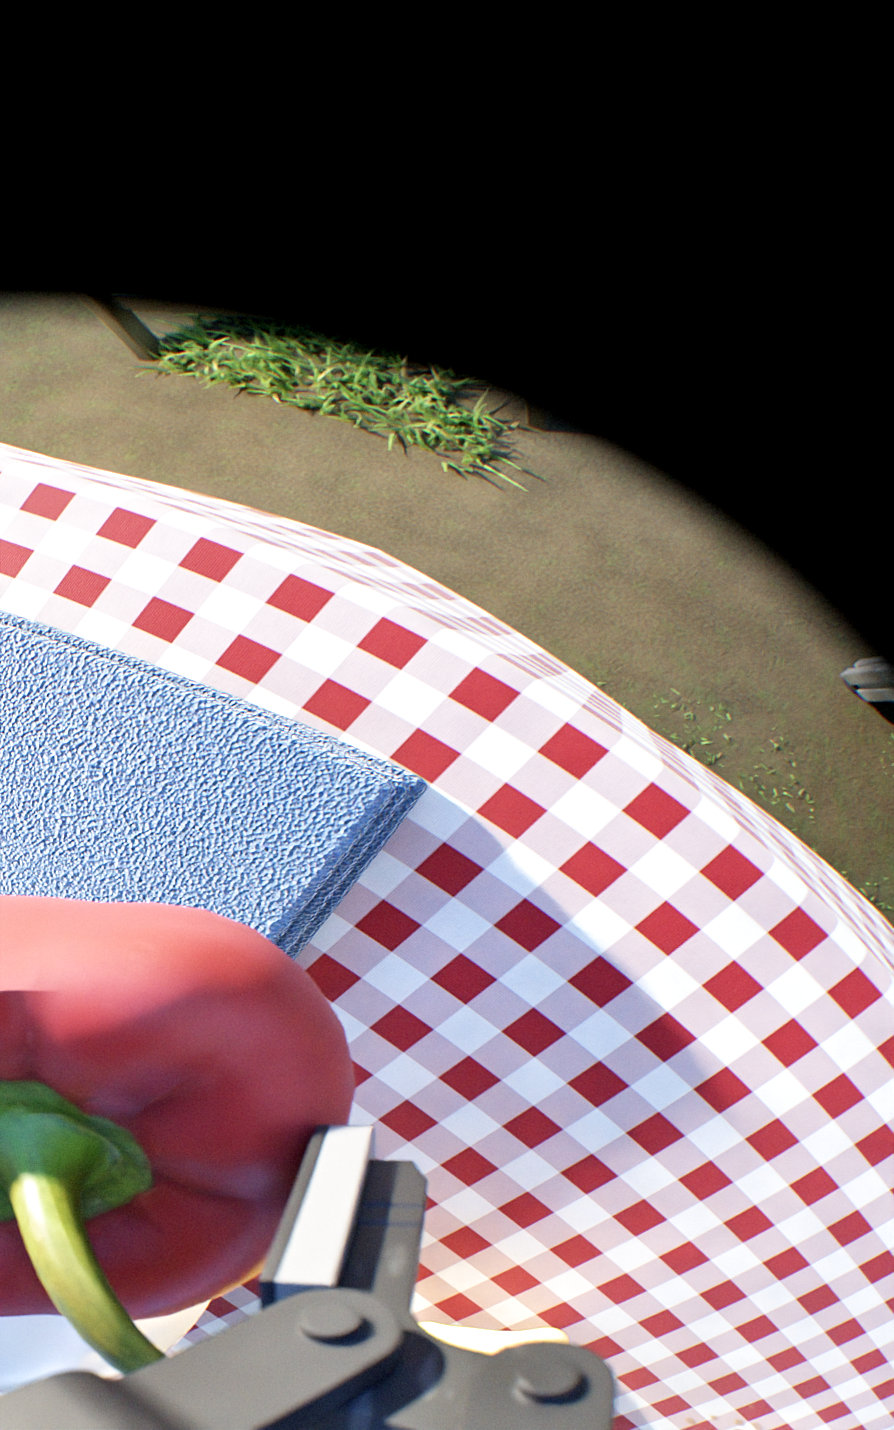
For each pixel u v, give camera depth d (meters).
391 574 0.225
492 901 0.192
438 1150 0.239
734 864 0.150
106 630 0.198
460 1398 0.062
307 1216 0.087
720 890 0.156
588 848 0.170
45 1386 0.062
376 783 0.171
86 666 0.187
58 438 0.702
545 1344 0.060
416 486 0.574
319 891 0.199
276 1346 0.068
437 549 0.618
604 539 0.512
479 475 0.529
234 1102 0.107
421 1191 0.093
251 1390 0.064
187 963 0.105
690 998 0.174
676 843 0.156
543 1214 0.230
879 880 0.554
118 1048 0.104
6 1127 0.117
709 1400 0.224
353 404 0.517
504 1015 0.206
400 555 0.643
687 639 0.539
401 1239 0.085
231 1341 0.070
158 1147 0.115
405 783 0.174
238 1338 0.070
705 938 0.164
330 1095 0.109
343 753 0.177
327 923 0.219
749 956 0.159
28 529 0.186
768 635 0.480
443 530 0.598
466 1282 0.258
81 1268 0.103
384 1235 0.087
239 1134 0.108
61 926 0.112
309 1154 0.099
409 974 0.215
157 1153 0.115
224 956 0.107
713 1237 0.200
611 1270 0.225
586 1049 0.198
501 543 0.577
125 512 0.171
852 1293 0.176
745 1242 0.194
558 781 0.165
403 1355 0.069
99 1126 0.115
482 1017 0.210
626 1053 0.192
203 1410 0.062
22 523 0.185
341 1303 0.070
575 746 0.157
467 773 0.176
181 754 0.190
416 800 0.184
